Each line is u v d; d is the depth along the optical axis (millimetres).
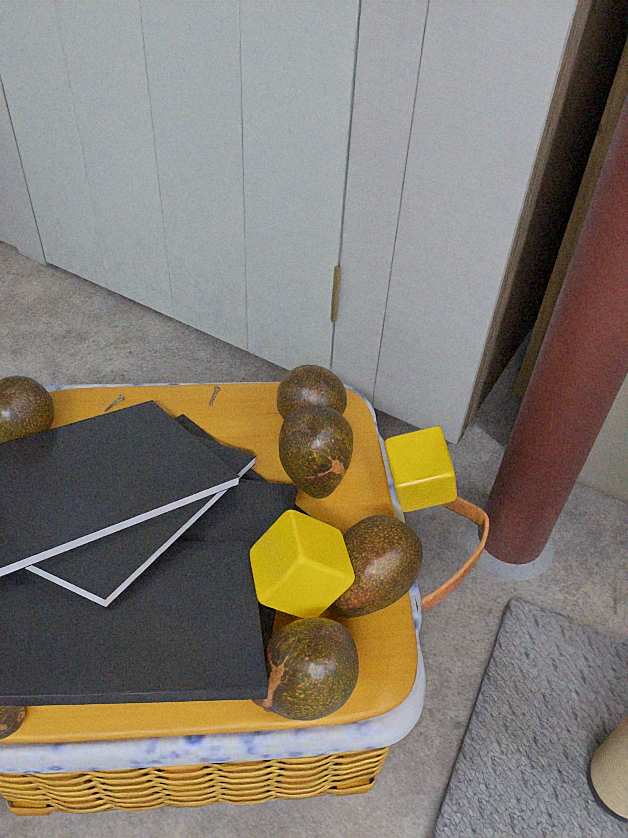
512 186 795
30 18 1015
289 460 680
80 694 475
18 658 496
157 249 1177
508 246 843
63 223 1269
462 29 721
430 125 802
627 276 624
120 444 710
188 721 568
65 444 703
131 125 1040
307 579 571
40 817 721
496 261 863
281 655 533
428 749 787
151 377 1179
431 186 848
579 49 746
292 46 830
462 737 798
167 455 700
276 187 969
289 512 597
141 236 1179
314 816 735
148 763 572
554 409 753
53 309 1291
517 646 858
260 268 1079
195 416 801
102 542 600
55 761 555
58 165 1180
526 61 708
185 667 507
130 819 724
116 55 975
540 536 905
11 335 1237
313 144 897
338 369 1123
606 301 648
